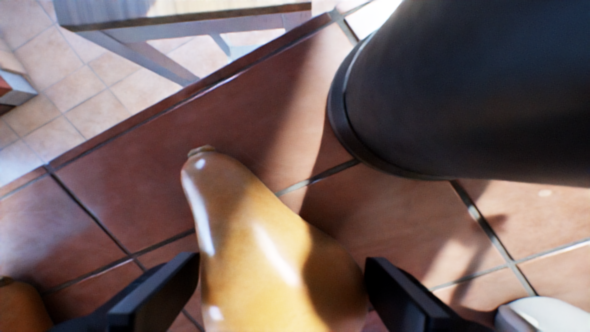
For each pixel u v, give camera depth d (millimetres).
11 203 129
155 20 250
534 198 107
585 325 91
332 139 108
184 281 72
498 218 110
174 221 123
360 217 115
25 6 1022
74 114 1049
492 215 110
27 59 1036
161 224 124
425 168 73
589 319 95
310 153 110
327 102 103
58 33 1006
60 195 126
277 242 71
